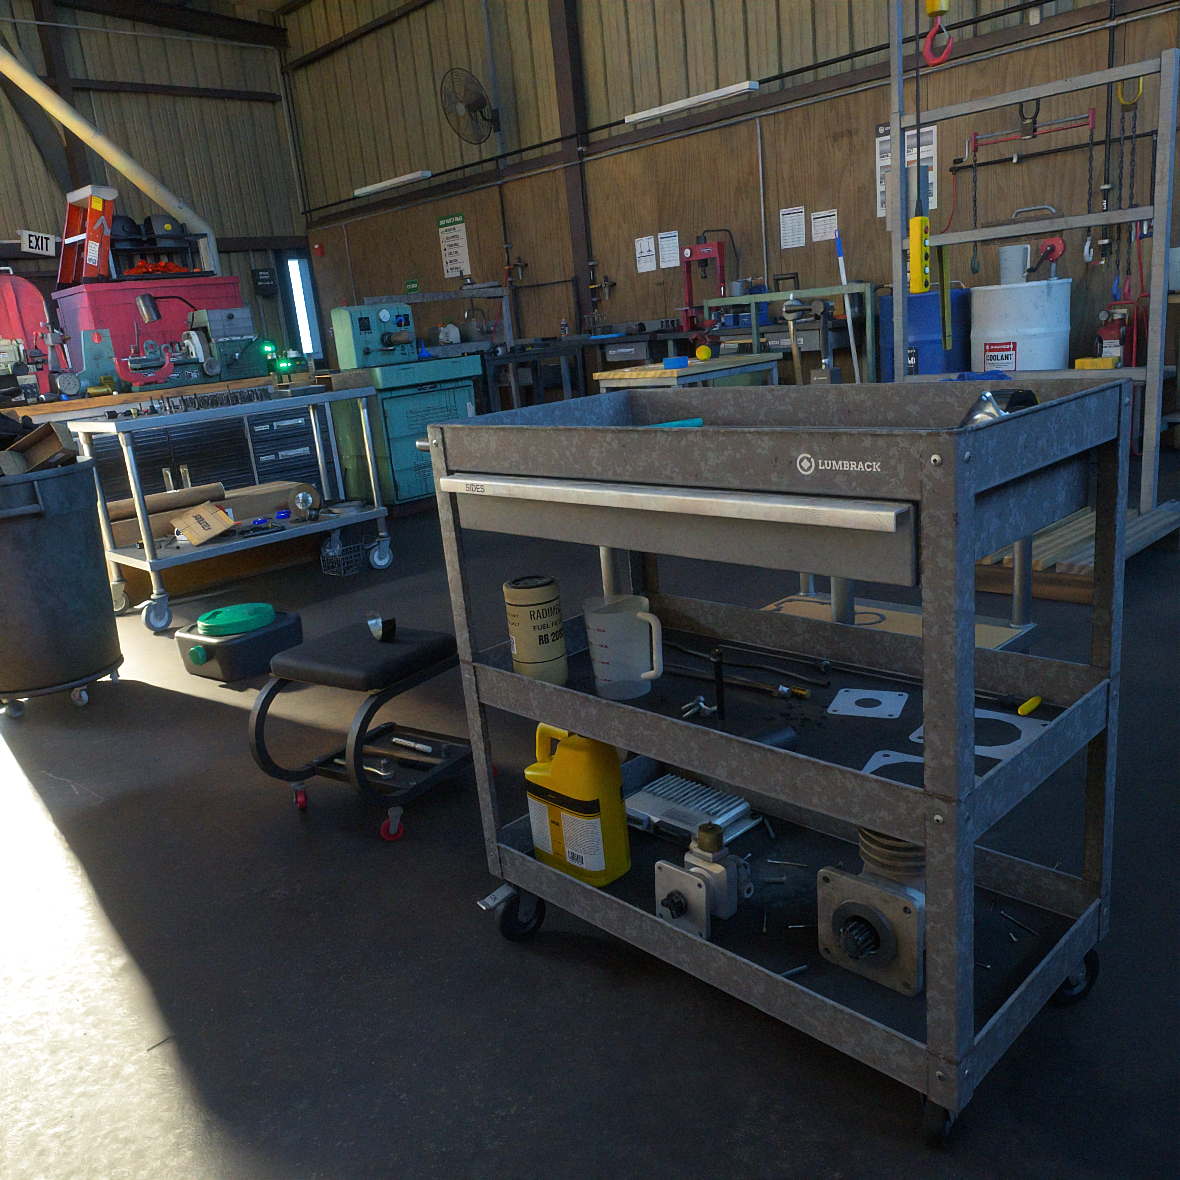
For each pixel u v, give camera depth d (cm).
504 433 153.5
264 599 465.8
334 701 325.3
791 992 139.7
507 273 968.2
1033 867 160.9
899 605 265.3
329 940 196.0
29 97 1044.3
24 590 323.8
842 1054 153.5
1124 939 172.9
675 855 187.8
